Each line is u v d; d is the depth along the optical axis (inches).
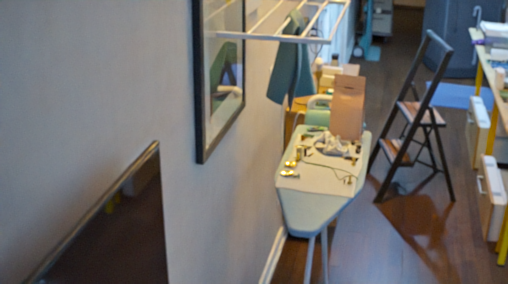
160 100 58.31
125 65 49.74
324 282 111.64
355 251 134.80
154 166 48.79
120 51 48.50
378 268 128.82
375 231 142.29
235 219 93.65
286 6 116.72
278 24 110.81
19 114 35.56
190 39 64.82
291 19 78.32
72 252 36.52
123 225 43.85
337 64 149.84
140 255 47.60
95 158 46.22
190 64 65.73
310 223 79.94
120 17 47.73
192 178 70.63
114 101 48.47
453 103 220.99
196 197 72.88
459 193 158.83
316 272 127.74
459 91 233.40
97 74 45.07
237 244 96.73
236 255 96.83
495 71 150.08
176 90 62.36
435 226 143.99
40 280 32.96
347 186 89.11
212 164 78.18
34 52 36.39
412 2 374.80
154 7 54.24
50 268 34.00
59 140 40.62
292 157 97.90
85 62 43.02
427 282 123.91
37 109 37.50
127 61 50.03
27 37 35.42
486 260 130.53
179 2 60.29
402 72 254.25
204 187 75.73
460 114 211.18
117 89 48.77
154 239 50.34
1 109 33.68
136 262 46.90
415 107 156.70
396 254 133.53
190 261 73.00
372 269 128.52
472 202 154.37
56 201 40.96
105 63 46.15
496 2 235.05
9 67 33.98
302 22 81.35
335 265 130.00
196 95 67.80
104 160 47.79
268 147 113.46
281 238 136.51
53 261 34.33
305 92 84.00
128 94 50.97
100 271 40.66
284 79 81.41
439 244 136.86
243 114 91.73
